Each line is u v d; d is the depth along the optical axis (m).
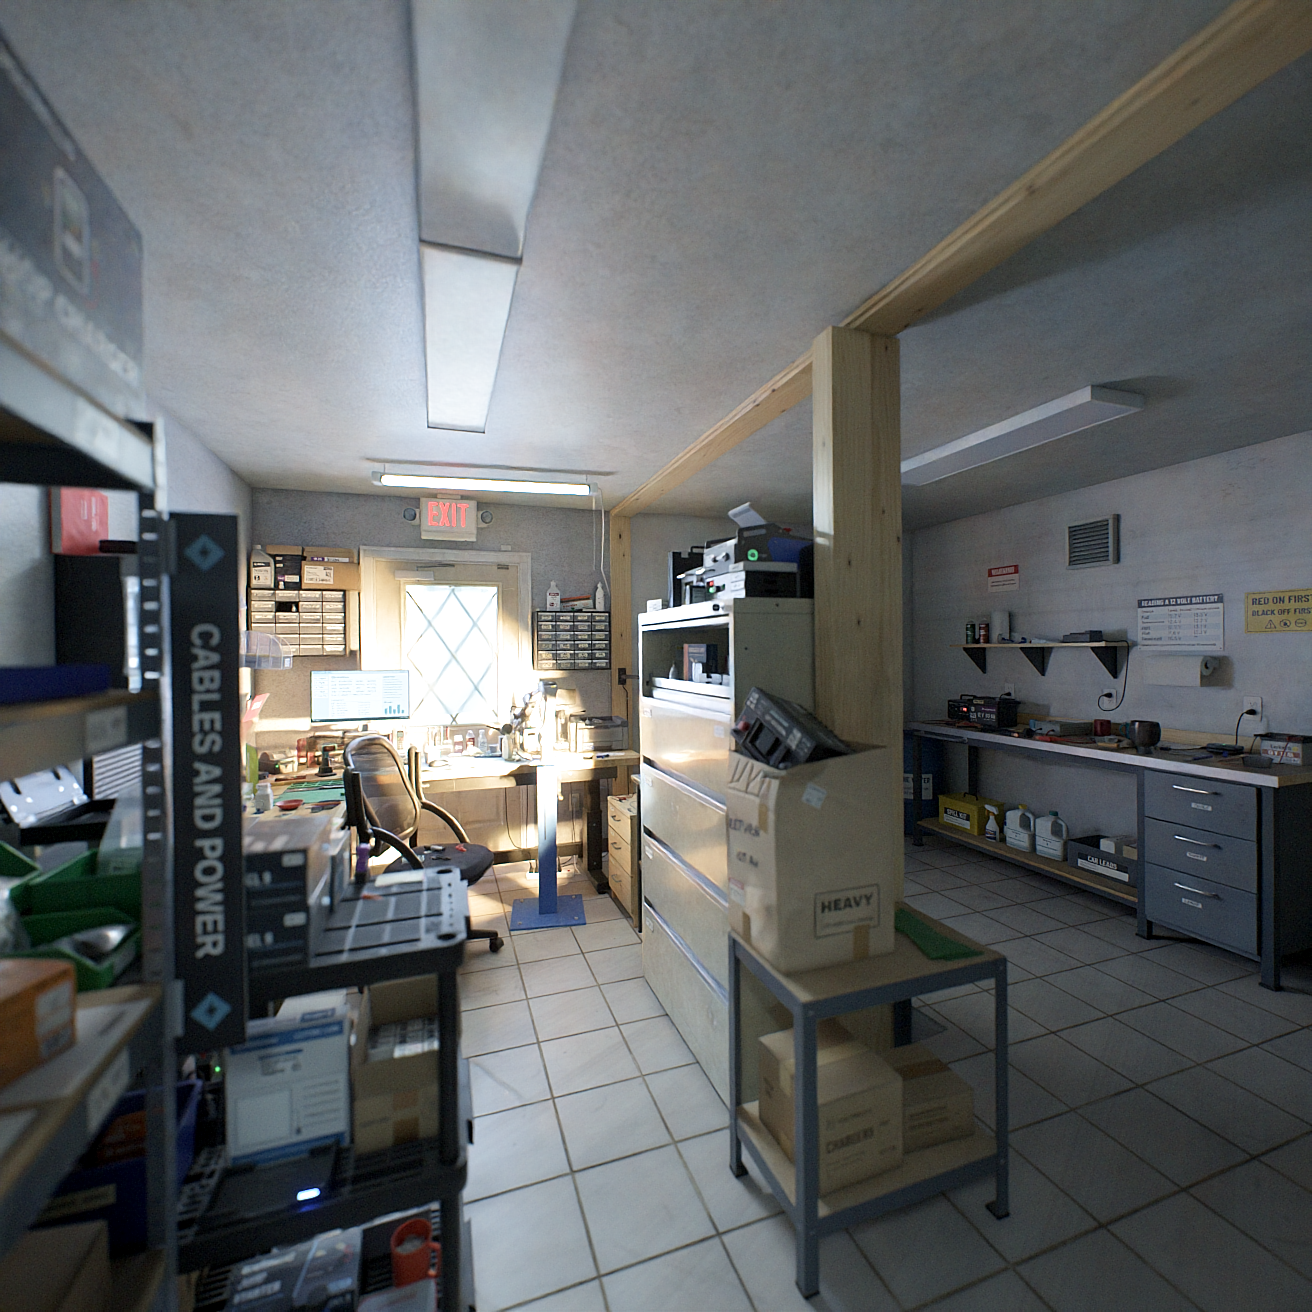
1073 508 3.983
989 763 4.613
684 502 4.206
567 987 2.661
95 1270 0.901
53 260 0.767
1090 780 3.900
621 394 2.417
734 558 2.015
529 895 3.665
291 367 2.161
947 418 2.706
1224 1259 1.457
